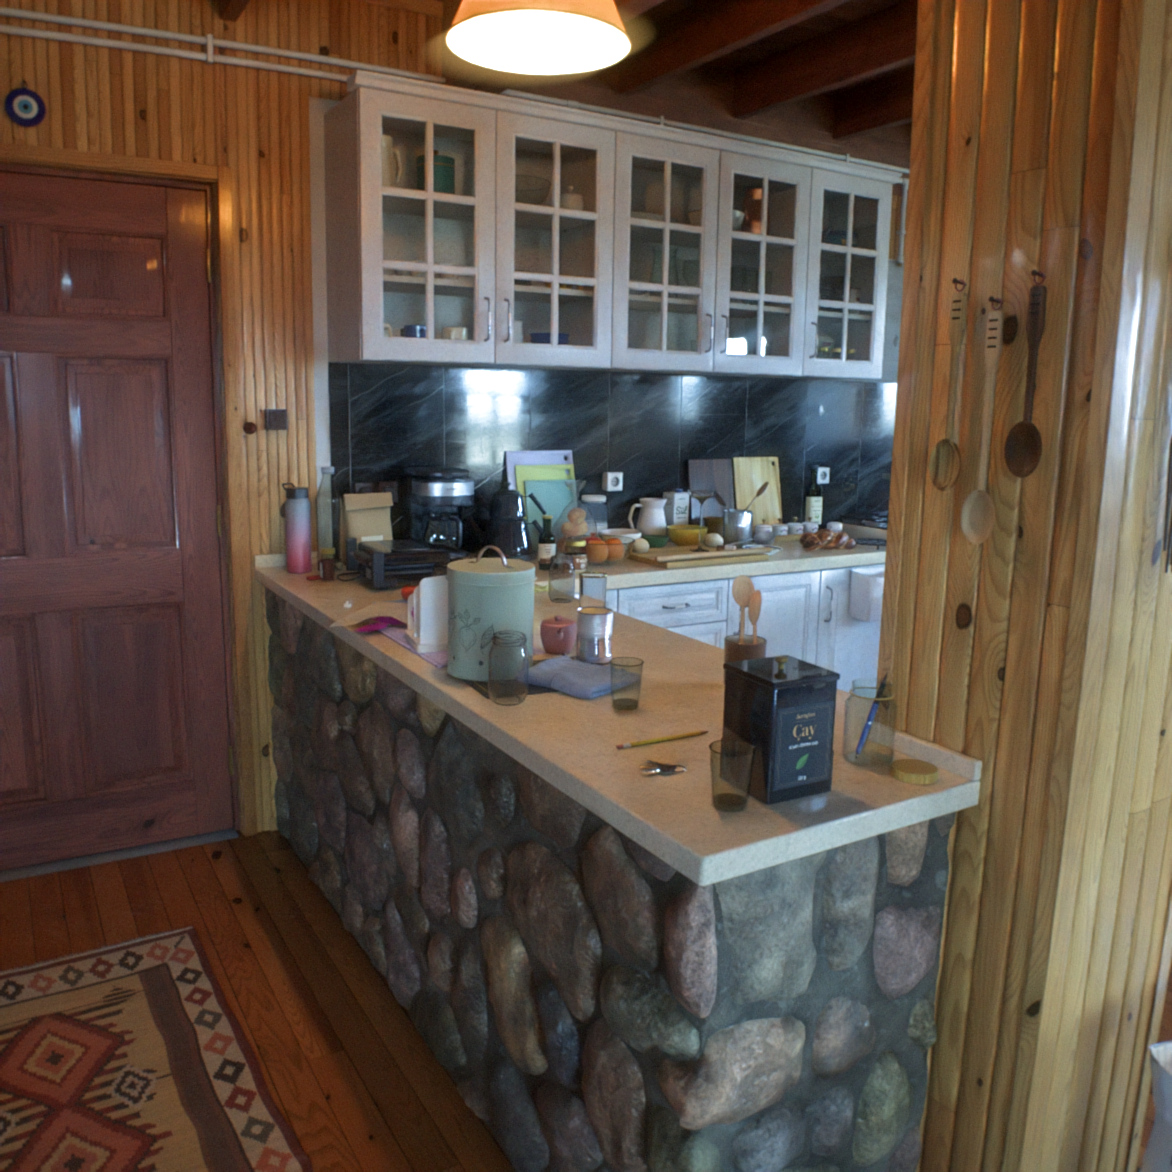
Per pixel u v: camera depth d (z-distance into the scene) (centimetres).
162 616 312.2
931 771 146.0
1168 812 150.7
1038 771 138.8
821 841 130.9
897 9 312.3
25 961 251.8
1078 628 131.4
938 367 148.4
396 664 209.0
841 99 405.2
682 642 229.0
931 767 147.6
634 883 141.5
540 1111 173.5
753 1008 137.0
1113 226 122.7
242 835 330.3
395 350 295.6
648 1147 141.4
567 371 364.7
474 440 350.2
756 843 125.0
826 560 362.3
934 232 147.0
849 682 382.3
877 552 375.7
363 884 251.0
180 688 319.1
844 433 440.5
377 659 219.4
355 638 231.9
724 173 345.5
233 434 307.0
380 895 244.1
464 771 190.9
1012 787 142.7
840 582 371.6
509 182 305.4
